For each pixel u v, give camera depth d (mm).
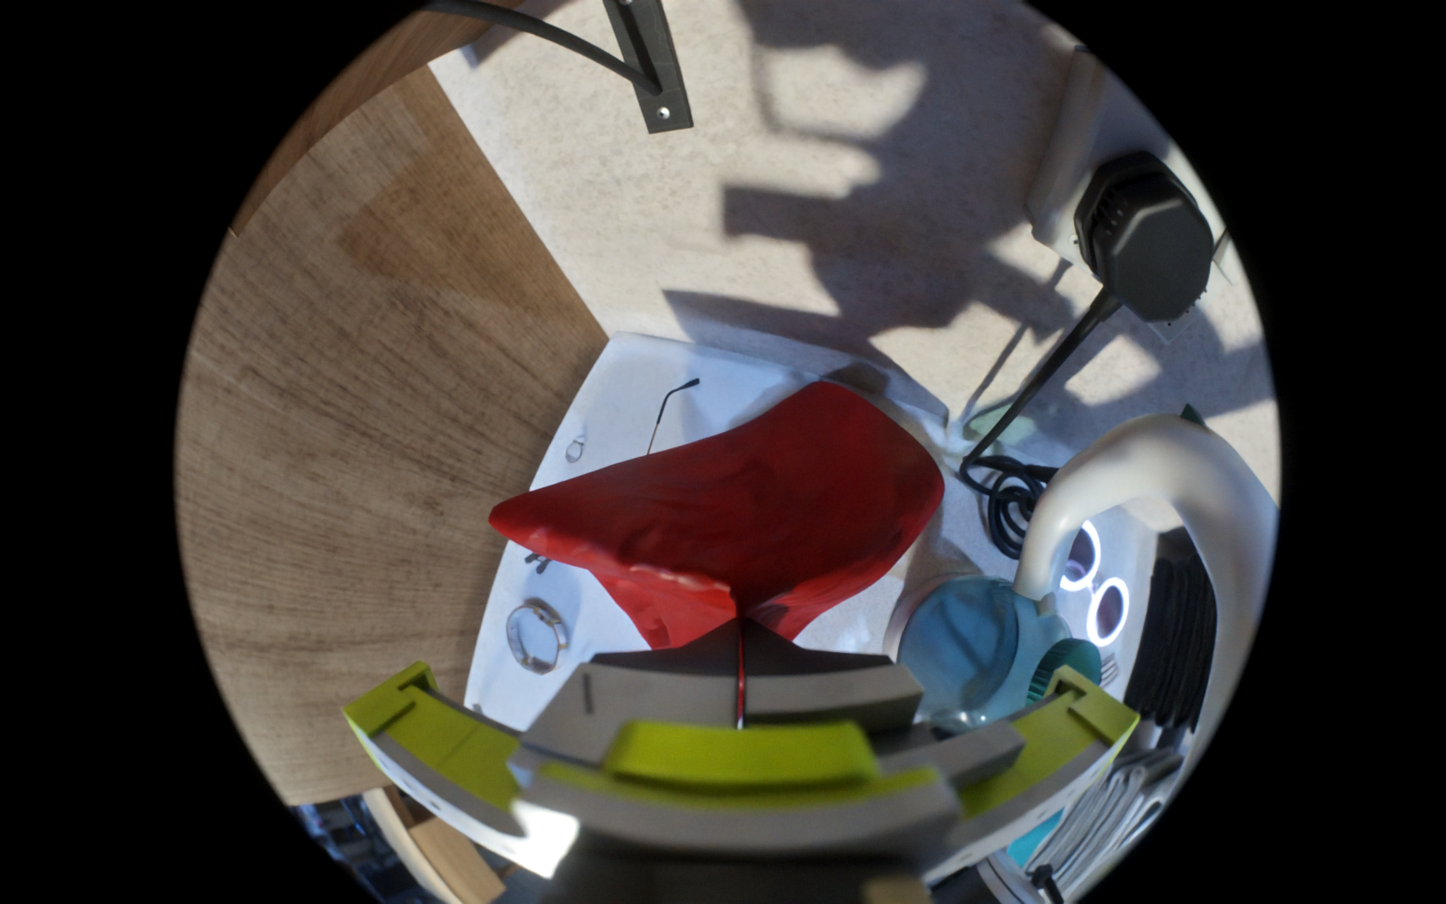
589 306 272
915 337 166
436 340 148
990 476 202
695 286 204
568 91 70
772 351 246
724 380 258
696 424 249
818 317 190
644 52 51
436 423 169
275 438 50
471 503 218
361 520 120
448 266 131
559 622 214
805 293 175
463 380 181
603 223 165
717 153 103
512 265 179
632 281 219
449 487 193
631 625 209
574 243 189
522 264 186
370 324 97
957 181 71
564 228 175
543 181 132
